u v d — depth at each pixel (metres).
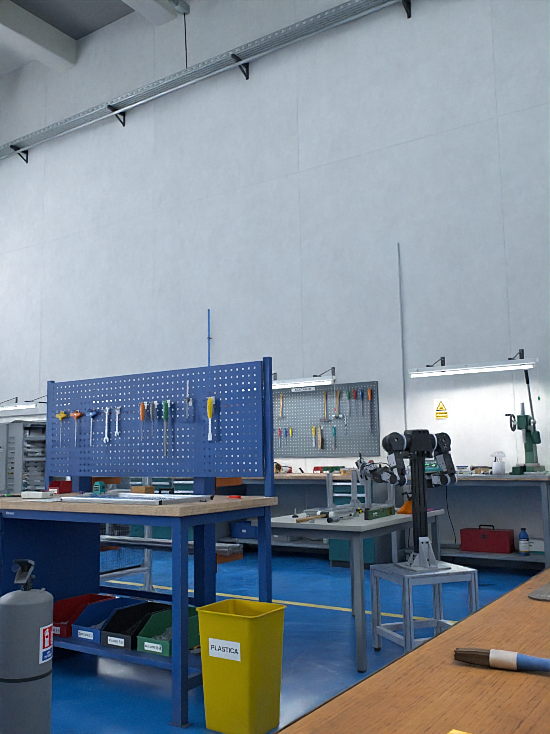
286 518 4.142
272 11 9.056
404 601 3.689
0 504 3.641
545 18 7.083
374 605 4.008
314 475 7.140
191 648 3.356
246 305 8.851
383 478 3.935
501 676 0.664
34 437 6.256
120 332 10.065
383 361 7.727
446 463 4.008
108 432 4.251
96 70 10.897
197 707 3.143
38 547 3.869
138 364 9.807
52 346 10.872
